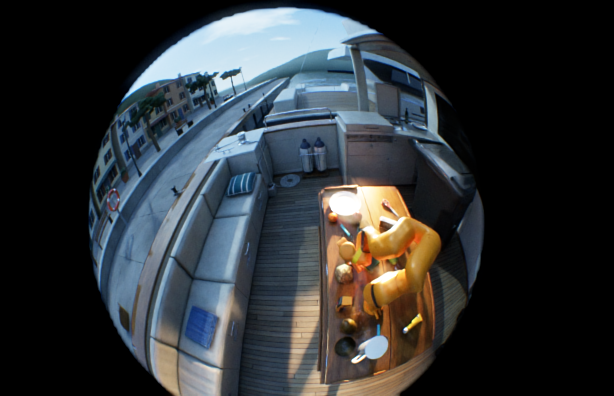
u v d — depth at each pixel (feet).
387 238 1.531
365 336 2.332
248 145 7.618
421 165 4.073
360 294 2.891
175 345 3.141
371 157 6.790
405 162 6.568
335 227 4.030
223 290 4.396
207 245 5.616
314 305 5.170
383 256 1.661
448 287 3.704
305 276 5.917
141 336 2.320
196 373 2.673
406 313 2.321
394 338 2.089
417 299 2.402
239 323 4.594
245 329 4.972
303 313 5.065
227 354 3.531
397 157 6.500
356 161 7.056
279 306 5.369
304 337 4.526
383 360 1.869
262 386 3.493
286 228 7.489
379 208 4.115
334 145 8.695
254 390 3.378
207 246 5.576
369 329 2.396
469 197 2.282
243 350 4.459
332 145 8.711
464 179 2.138
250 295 5.800
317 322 4.773
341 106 13.849
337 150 8.880
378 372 1.691
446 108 4.103
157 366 1.799
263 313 5.287
